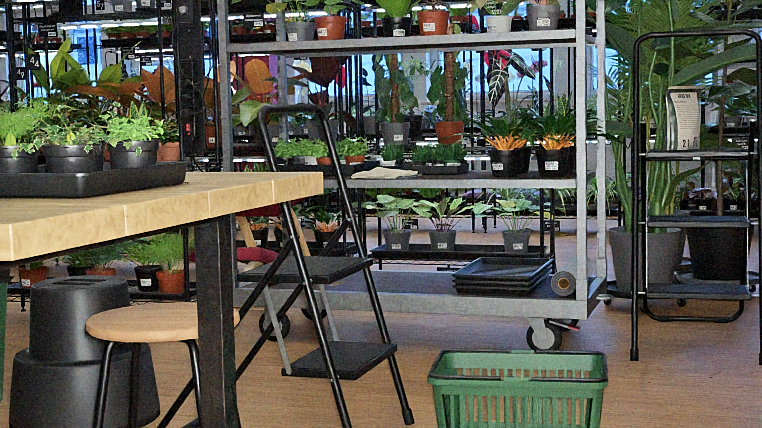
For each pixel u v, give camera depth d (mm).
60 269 6261
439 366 2790
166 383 3560
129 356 3056
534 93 5249
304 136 7972
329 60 5551
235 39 8052
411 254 5430
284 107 2774
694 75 4448
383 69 5558
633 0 5152
